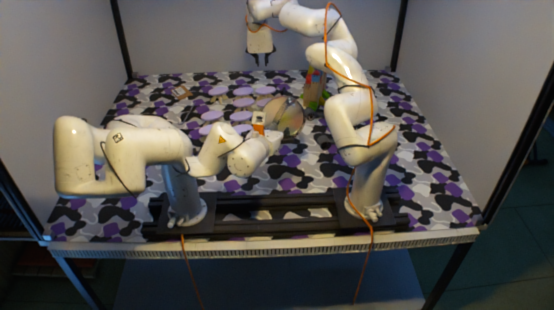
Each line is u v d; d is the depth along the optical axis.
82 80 1.430
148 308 1.611
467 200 1.259
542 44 0.876
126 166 0.690
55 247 1.065
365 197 1.091
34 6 1.074
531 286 1.940
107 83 1.689
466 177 1.319
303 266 1.827
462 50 1.301
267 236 1.130
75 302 1.836
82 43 1.420
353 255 1.881
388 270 1.806
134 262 1.810
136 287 1.695
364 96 0.970
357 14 1.852
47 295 1.854
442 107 1.498
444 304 1.880
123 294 1.660
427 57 1.615
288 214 1.206
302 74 2.001
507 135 1.058
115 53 1.781
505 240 2.219
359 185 1.078
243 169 0.891
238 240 1.118
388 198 1.219
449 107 1.436
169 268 1.793
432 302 1.522
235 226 1.110
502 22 1.041
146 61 1.939
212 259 1.848
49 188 1.171
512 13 0.988
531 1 0.901
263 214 1.204
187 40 1.883
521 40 0.960
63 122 0.675
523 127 0.978
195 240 1.113
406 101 1.798
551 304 1.842
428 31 1.583
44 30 1.137
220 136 0.876
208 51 1.933
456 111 1.379
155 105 1.735
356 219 1.131
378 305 1.651
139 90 1.854
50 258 1.952
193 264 1.819
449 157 1.452
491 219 1.149
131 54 1.904
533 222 2.335
